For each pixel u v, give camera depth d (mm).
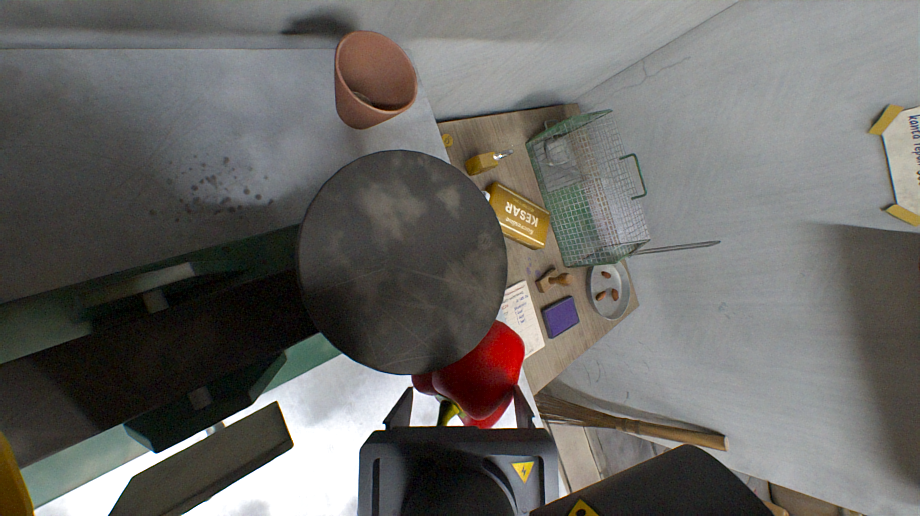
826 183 624
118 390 160
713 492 91
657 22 592
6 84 212
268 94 293
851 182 600
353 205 189
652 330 996
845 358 686
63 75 227
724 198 752
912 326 602
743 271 771
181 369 173
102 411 157
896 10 507
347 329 180
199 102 266
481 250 234
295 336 203
